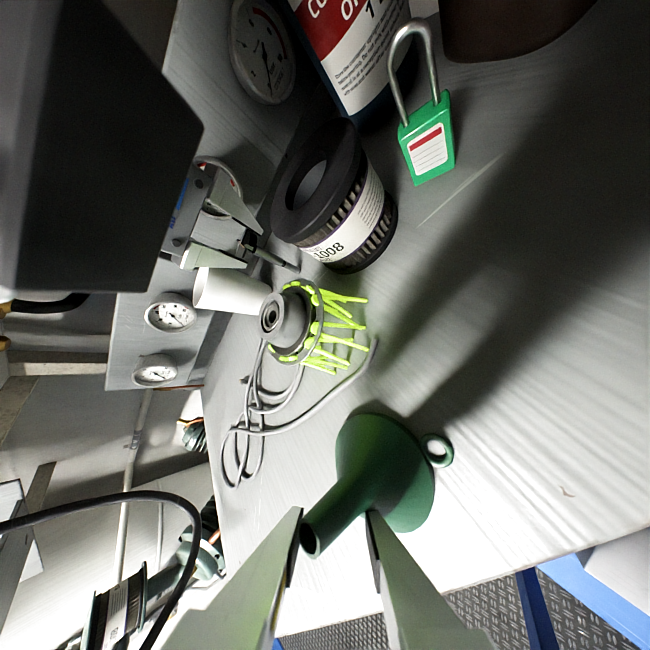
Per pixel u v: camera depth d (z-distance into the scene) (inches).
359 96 6.81
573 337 3.42
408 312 5.78
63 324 13.87
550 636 12.24
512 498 3.61
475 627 25.19
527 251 4.06
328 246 5.81
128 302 9.67
